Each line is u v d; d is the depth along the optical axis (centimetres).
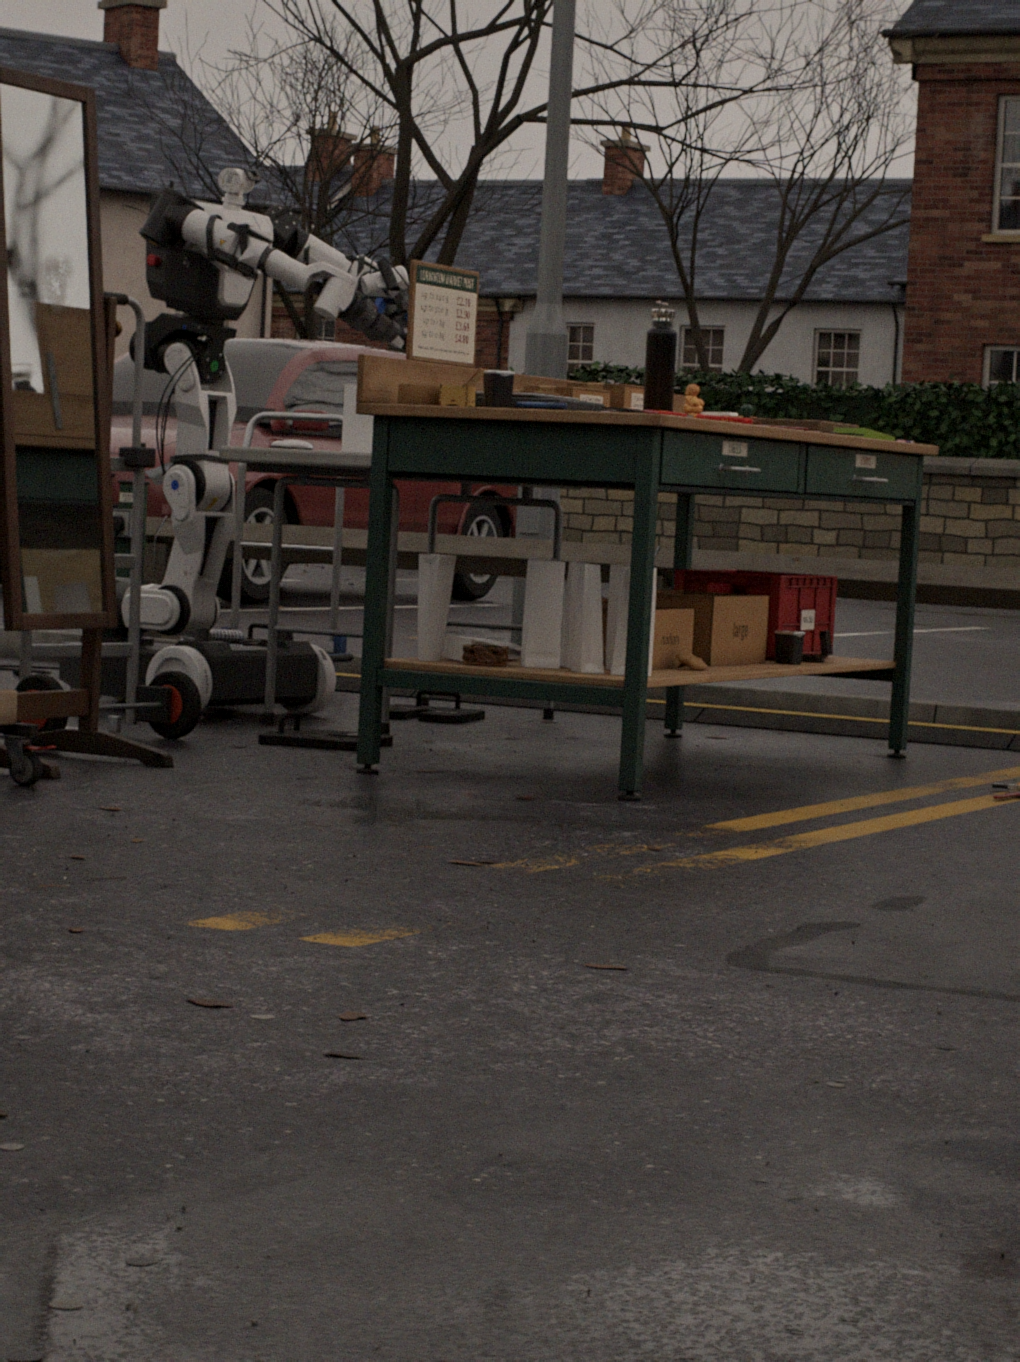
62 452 659.0
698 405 784.0
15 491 641.8
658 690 923.6
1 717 609.2
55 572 655.4
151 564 1026.2
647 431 645.2
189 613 827.1
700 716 892.9
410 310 692.6
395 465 674.5
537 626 681.6
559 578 683.2
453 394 669.0
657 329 714.1
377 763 682.1
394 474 678.9
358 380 674.2
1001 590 888.1
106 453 672.4
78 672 833.7
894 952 445.7
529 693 660.9
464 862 525.3
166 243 802.9
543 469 657.5
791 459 715.0
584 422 648.8
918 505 797.9
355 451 788.6
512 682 662.8
